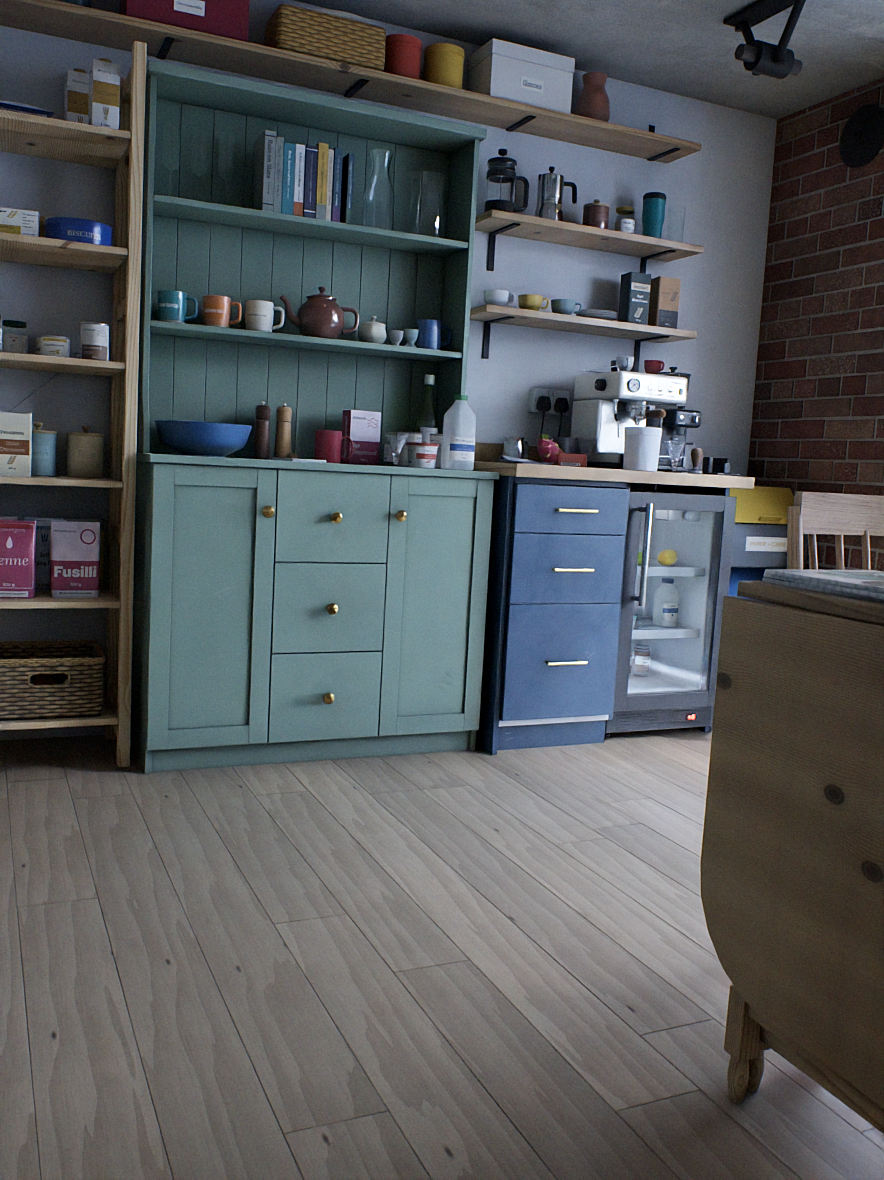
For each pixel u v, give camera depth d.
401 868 2.255
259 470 2.820
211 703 2.856
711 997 1.760
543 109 3.312
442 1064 1.519
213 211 2.940
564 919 2.040
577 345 3.701
